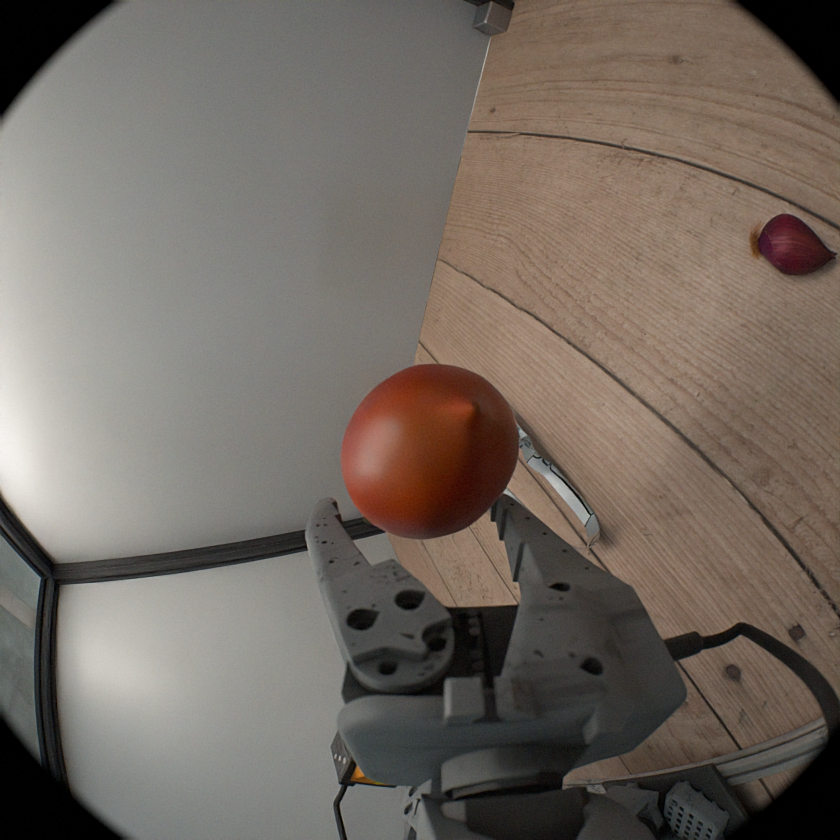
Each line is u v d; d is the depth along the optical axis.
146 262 0.261
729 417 0.154
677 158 0.146
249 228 0.293
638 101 0.152
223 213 0.272
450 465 0.088
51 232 0.187
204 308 0.320
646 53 0.129
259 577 0.549
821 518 0.104
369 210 0.334
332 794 0.301
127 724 0.277
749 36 0.066
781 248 0.097
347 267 0.366
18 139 0.111
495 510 0.131
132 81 0.148
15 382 0.235
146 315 0.291
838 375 0.095
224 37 0.161
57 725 0.207
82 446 0.326
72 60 0.098
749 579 0.140
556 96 0.206
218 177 0.248
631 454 0.217
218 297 0.321
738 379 0.147
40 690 0.224
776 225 0.097
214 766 0.285
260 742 0.337
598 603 0.065
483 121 0.287
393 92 0.259
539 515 0.304
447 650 0.055
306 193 0.296
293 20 0.175
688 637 0.069
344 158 0.288
